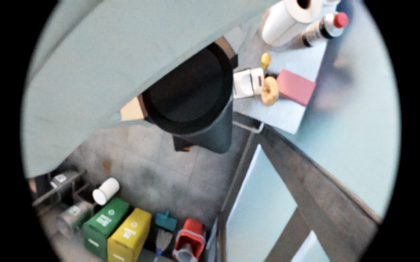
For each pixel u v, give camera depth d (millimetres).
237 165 1580
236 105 632
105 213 1518
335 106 1299
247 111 633
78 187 1861
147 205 1786
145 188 1737
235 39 92
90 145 1699
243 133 1509
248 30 81
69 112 51
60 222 1332
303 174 506
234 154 1560
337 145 1445
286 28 397
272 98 520
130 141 1634
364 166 1458
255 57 588
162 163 1650
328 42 1261
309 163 514
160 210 1782
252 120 1477
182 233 1531
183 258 1594
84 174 1800
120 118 88
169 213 1778
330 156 1475
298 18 336
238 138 1523
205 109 82
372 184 1490
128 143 1641
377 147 1400
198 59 87
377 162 1433
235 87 605
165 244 1693
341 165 1483
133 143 1635
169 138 1586
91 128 66
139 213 1741
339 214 308
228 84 82
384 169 1439
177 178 1670
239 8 55
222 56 85
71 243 1417
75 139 64
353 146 1429
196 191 1682
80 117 56
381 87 1271
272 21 433
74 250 1370
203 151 1582
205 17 52
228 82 82
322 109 1353
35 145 51
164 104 85
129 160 1683
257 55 586
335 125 1408
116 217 1542
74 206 1455
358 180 1497
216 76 84
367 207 267
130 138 1627
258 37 571
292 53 571
